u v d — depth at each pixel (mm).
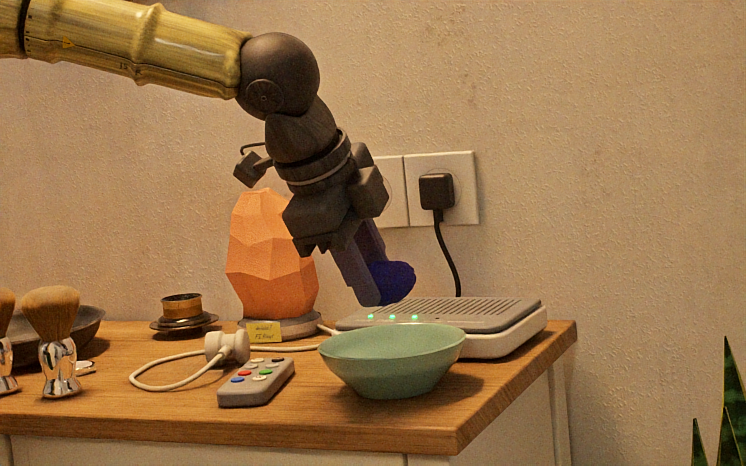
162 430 1097
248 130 1473
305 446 1037
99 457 1155
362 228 1117
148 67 1012
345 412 1053
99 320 1392
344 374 1066
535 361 1181
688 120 1255
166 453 1121
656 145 1273
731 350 1198
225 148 1490
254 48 1004
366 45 1392
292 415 1060
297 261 1356
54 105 1588
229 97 1012
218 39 1007
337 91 1416
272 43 1003
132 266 1575
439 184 1344
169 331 1447
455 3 1341
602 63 1283
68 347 1200
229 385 1122
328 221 1031
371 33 1388
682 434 1307
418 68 1370
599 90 1289
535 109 1321
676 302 1288
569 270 1332
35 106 1601
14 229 1647
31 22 1005
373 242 1123
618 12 1268
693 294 1280
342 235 1043
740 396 1193
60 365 1196
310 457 1057
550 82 1310
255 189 1481
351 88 1408
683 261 1279
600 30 1279
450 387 1100
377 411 1046
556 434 1300
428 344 1150
